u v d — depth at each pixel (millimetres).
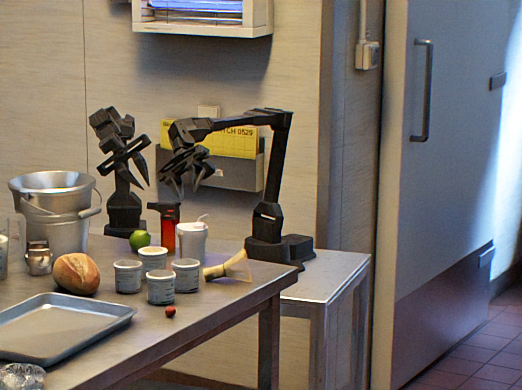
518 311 5419
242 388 4460
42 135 4686
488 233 5127
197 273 2990
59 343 2689
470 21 4598
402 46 4171
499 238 5513
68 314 2865
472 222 4953
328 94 3974
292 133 4087
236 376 4467
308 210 4128
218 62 4176
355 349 3844
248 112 3516
